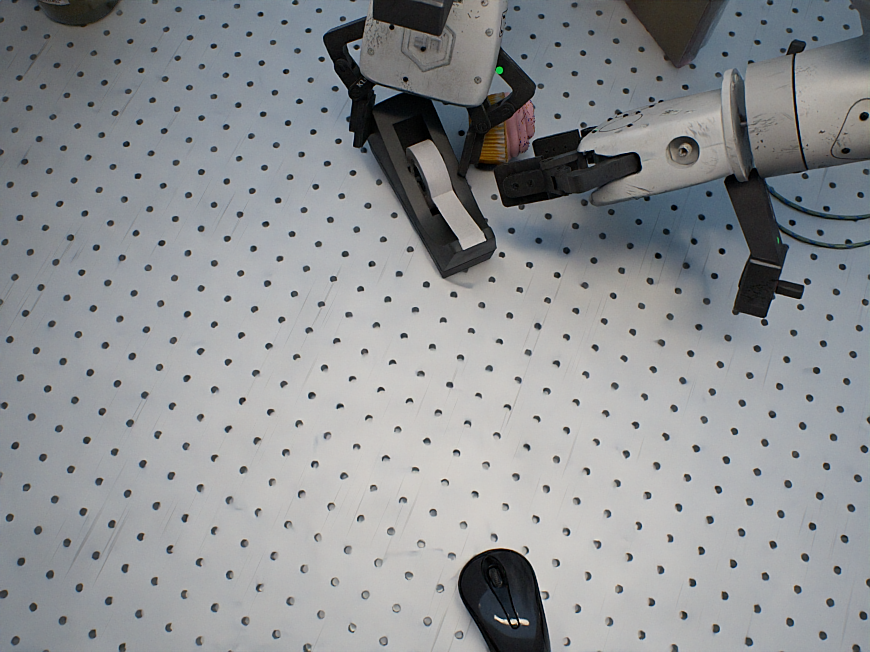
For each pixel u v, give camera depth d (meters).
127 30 0.709
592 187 0.489
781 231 0.652
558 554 0.569
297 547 0.569
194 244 0.643
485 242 0.580
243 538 0.571
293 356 0.616
